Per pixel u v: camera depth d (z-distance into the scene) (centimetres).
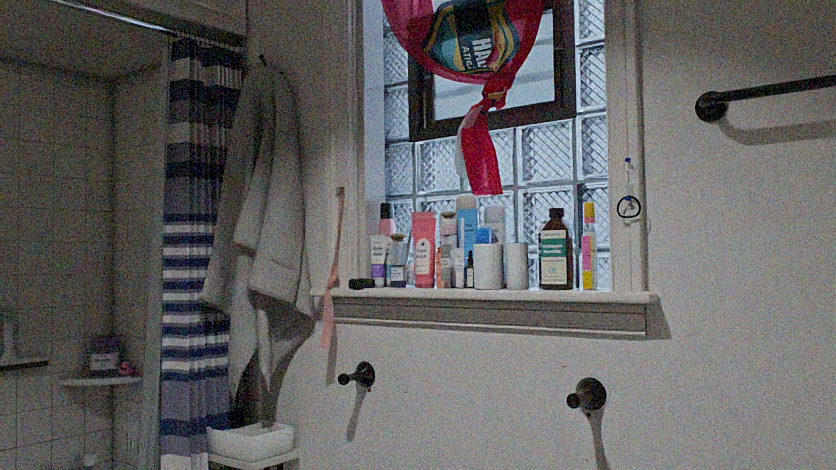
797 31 118.3
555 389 144.2
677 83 130.4
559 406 143.6
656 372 131.6
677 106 130.3
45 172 233.7
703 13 127.8
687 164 129.0
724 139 125.1
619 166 135.7
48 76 235.6
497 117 169.1
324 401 185.2
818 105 116.1
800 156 117.6
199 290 189.6
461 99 176.7
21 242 226.8
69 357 237.7
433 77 182.4
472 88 174.8
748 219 122.3
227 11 200.7
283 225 182.7
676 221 129.9
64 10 184.5
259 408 200.3
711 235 126.1
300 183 188.3
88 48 216.5
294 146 188.2
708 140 126.8
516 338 150.1
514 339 150.4
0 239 221.9
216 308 190.8
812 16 117.0
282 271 181.6
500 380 152.3
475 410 156.1
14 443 223.0
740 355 122.6
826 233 115.0
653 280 132.3
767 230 120.4
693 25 128.9
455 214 168.2
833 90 114.8
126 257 245.9
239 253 185.8
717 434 124.6
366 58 185.2
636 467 133.5
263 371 180.4
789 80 118.9
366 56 185.3
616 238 136.1
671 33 131.3
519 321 148.6
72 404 238.0
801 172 117.4
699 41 128.2
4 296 222.2
